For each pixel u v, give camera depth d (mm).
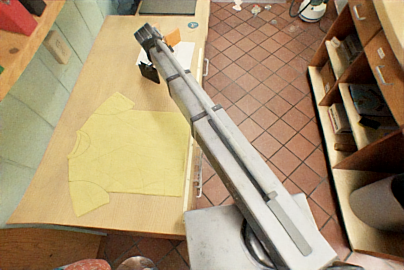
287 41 2453
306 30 2539
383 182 1248
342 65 1705
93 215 771
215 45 2447
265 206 429
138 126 941
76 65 1082
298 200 584
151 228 747
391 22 1212
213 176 1716
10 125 750
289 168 1735
